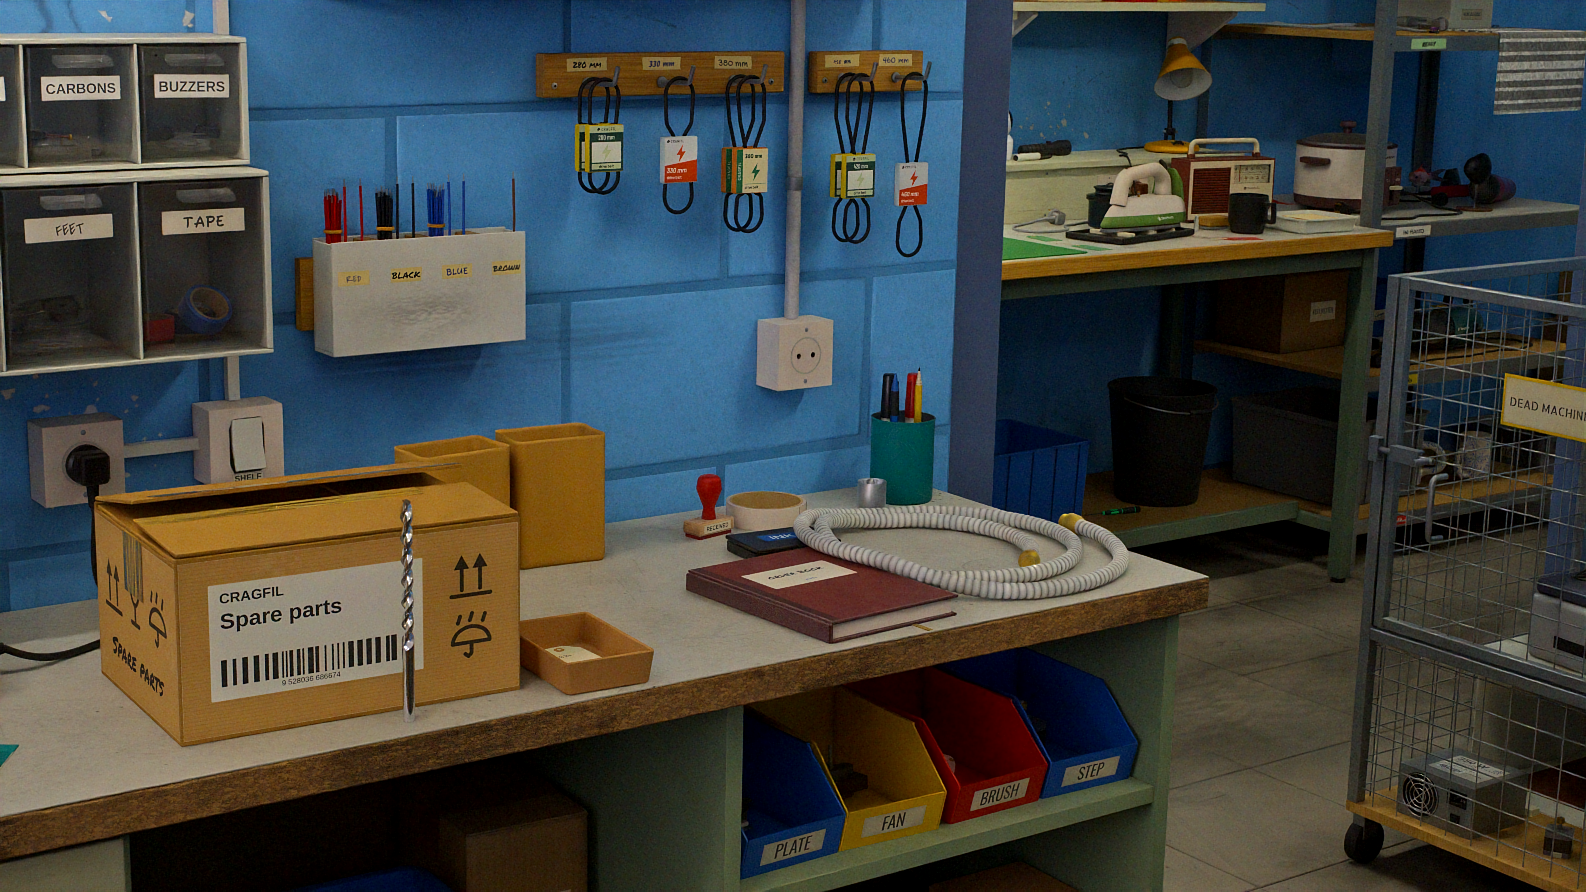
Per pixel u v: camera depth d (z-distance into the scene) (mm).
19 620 2100
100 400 2145
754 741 2291
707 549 2399
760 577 2222
